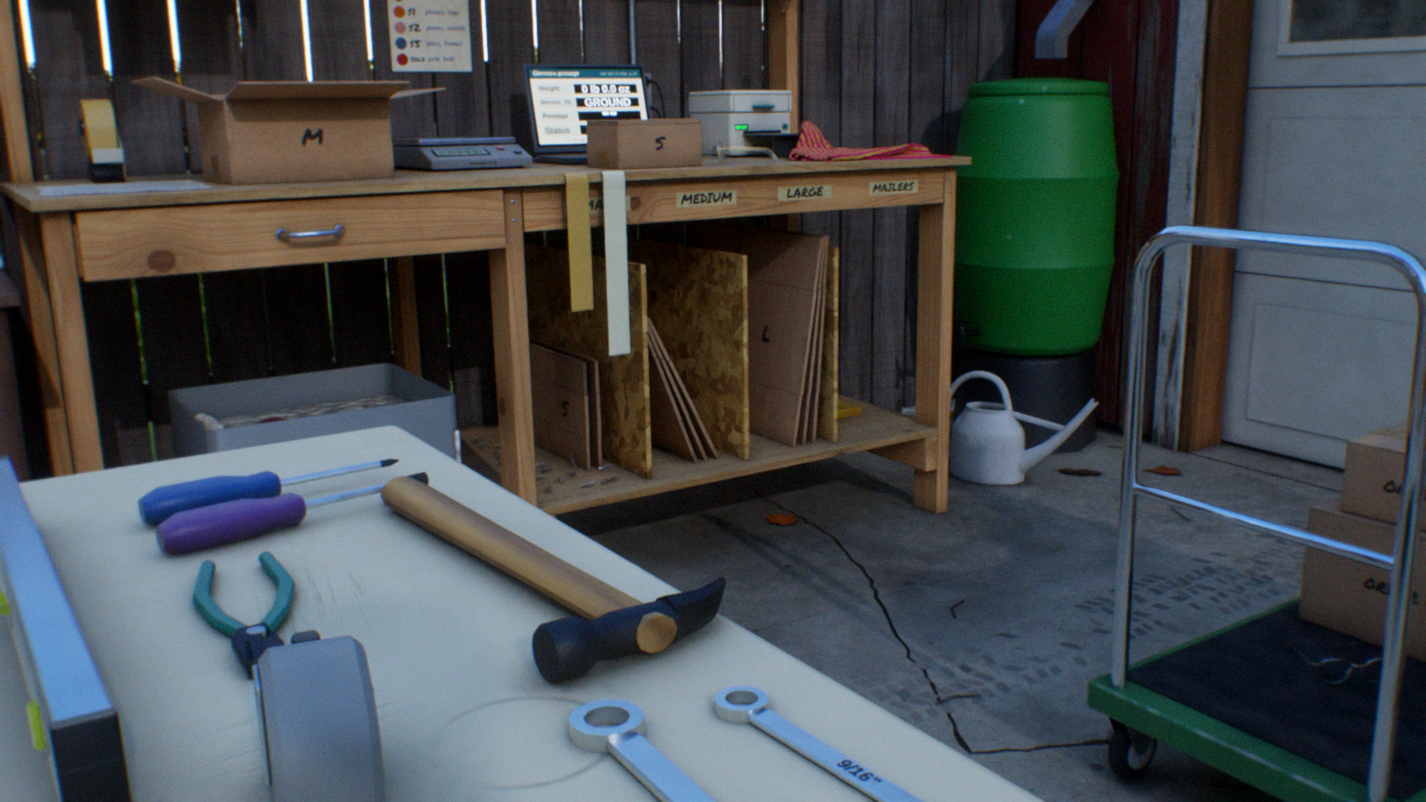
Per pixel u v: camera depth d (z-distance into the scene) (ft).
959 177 11.859
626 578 2.420
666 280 9.862
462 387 10.284
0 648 2.124
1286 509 10.259
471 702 1.914
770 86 11.382
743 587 8.761
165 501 2.736
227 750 1.773
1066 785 6.119
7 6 7.711
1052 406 11.972
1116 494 10.735
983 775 1.682
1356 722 5.561
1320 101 10.933
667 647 2.104
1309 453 11.509
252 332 9.246
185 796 1.651
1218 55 11.149
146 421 8.941
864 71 12.035
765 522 10.144
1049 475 11.324
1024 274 11.543
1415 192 10.326
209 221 6.633
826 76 11.790
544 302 9.839
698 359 9.621
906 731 1.806
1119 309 12.469
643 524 10.138
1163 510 10.288
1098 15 12.170
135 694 1.949
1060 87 11.240
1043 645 7.732
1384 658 4.776
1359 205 10.753
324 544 2.635
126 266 6.442
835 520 10.168
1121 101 12.090
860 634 7.942
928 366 10.113
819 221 12.062
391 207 7.181
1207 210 11.469
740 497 10.814
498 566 2.412
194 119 8.746
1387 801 4.934
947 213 9.733
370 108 7.441
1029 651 7.650
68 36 8.204
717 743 1.780
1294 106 11.147
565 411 9.207
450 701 1.918
